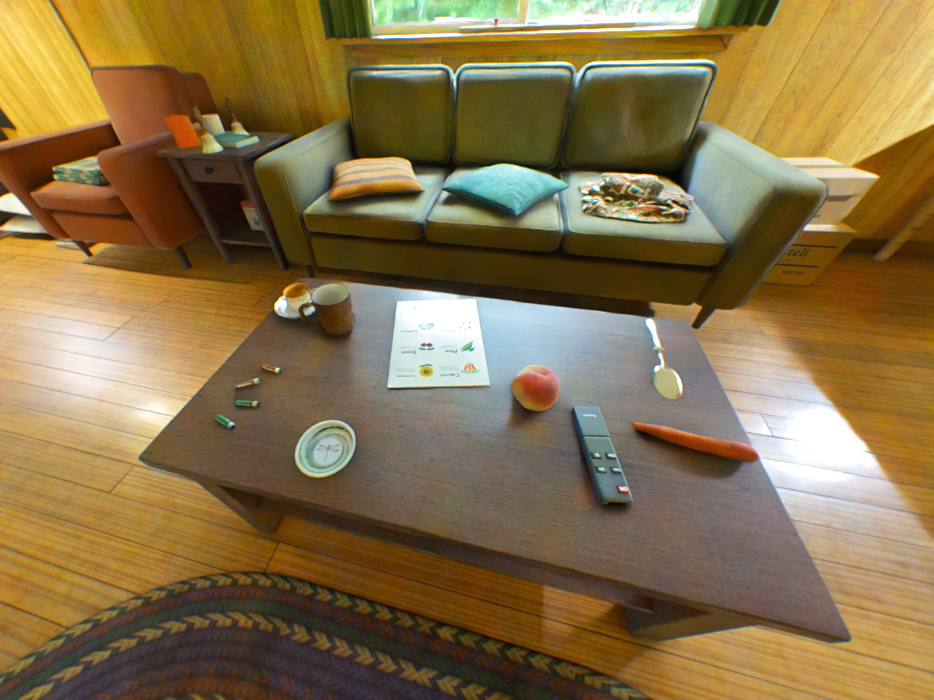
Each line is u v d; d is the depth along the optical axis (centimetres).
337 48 166.2
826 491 87.3
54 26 189.7
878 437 97.9
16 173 156.4
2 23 195.1
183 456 54.4
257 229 179.1
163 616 71.7
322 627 69.7
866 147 146.7
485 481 50.0
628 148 140.3
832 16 124.5
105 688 64.0
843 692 61.4
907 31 122.9
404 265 140.1
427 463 52.3
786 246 100.8
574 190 135.7
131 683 64.4
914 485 88.0
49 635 70.4
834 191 131.2
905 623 68.1
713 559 42.0
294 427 57.8
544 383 54.4
